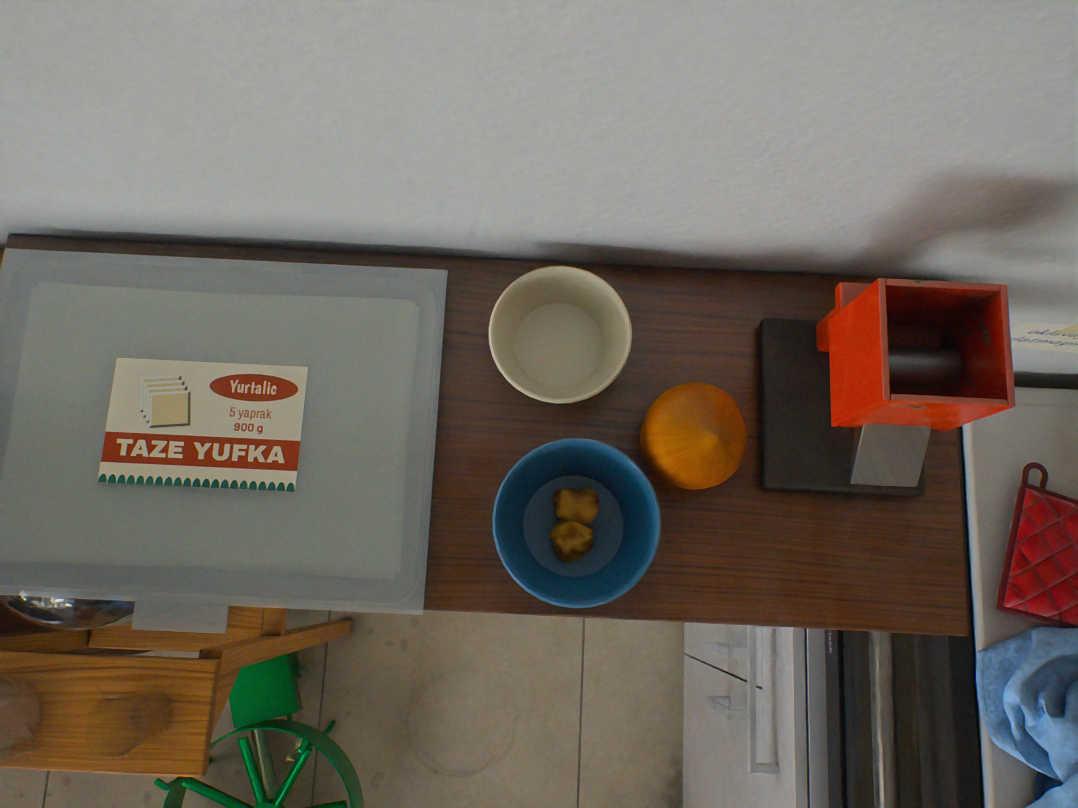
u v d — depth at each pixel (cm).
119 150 46.9
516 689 192.0
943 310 46.5
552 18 34.2
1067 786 71.4
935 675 79.8
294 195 51.5
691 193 48.7
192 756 106.4
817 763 108.6
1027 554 76.1
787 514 56.2
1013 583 75.9
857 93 38.3
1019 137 41.2
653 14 33.7
